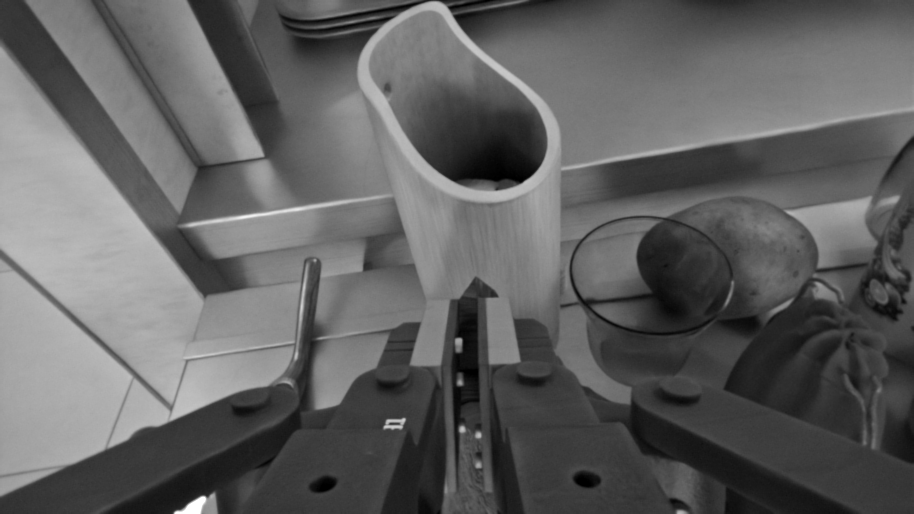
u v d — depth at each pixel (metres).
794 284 0.322
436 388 0.090
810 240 0.327
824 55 0.439
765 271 0.315
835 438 0.065
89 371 1.494
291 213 0.411
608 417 0.080
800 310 0.229
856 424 0.199
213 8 0.447
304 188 0.422
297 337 0.382
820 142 0.399
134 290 0.428
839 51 0.440
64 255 0.398
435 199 0.231
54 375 1.501
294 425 0.076
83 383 1.471
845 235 0.394
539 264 0.277
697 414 0.070
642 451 0.072
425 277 0.292
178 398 0.380
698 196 0.441
